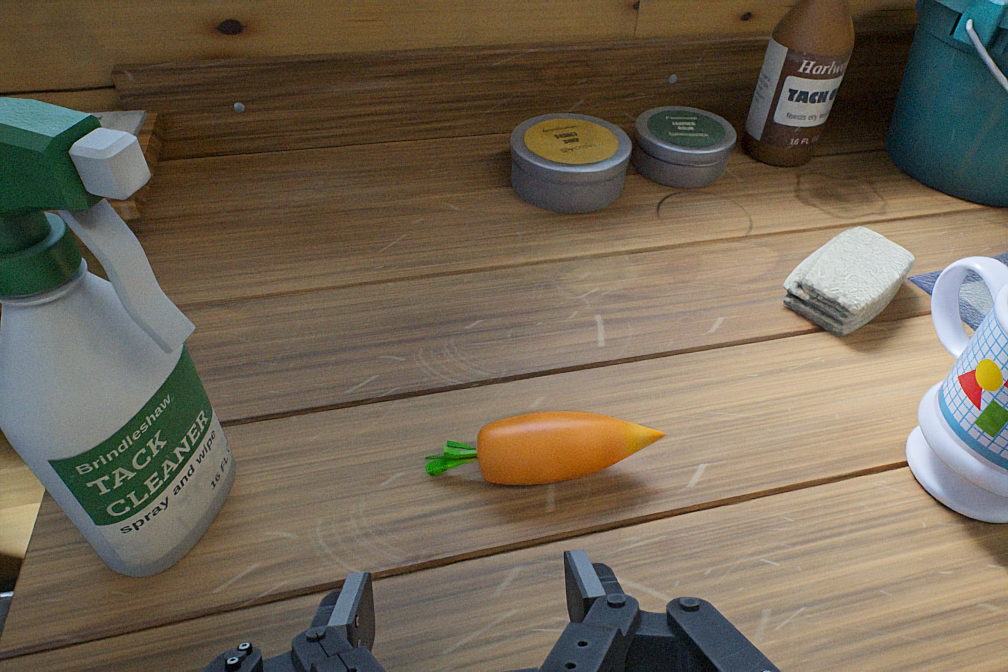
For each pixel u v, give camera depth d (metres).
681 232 0.605
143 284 0.251
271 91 0.635
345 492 0.394
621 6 0.688
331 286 0.529
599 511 0.392
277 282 0.529
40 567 0.352
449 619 0.342
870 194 0.669
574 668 0.141
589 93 0.719
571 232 0.597
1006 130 0.606
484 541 0.375
